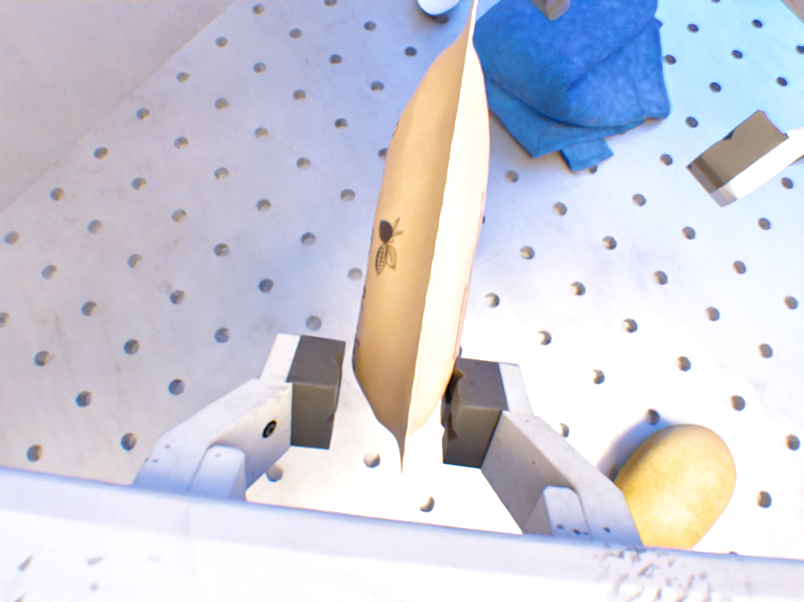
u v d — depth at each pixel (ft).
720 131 1.433
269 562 0.173
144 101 1.435
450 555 0.186
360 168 1.379
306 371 0.305
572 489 0.255
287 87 1.453
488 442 0.316
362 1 1.550
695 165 0.395
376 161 1.386
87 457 1.152
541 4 0.439
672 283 1.295
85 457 1.152
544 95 1.251
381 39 1.508
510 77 1.312
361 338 0.332
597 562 0.192
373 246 0.331
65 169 1.368
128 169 1.370
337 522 0.193
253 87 1.452
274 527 0.186
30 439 1.161
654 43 1.449
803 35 1.545
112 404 1.188
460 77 0.254
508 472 0.302
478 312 1.266
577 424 1.190
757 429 1.190
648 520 0.980
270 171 1.373
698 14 1.559
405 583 0.174
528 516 0.290
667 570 0.193
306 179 1.367
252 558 0.173
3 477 0.187
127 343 1.240
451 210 0.291
